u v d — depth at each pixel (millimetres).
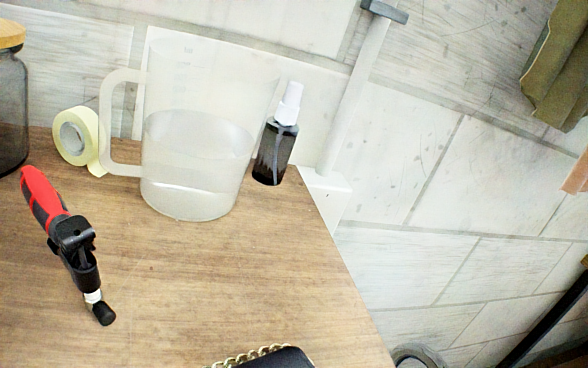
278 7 354
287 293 266
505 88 491
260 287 263
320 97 425
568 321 1300
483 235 688
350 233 572
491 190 612
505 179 607
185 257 263
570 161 643
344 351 234
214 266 266
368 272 643
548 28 350
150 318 207
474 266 743
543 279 927
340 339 243
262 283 267
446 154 532
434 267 697
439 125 496
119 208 283
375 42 376
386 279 672
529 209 688
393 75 433
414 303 756
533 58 368
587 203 764
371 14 382
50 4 288
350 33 391
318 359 222
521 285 890
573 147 619
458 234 659
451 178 564
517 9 420
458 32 420
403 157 511
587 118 585
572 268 962
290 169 448
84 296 189
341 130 428
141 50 342
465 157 546
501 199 637
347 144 473
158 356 187
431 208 590
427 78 448
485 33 430
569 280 1011
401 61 425
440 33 415
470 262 728
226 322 225
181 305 224
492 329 1006
